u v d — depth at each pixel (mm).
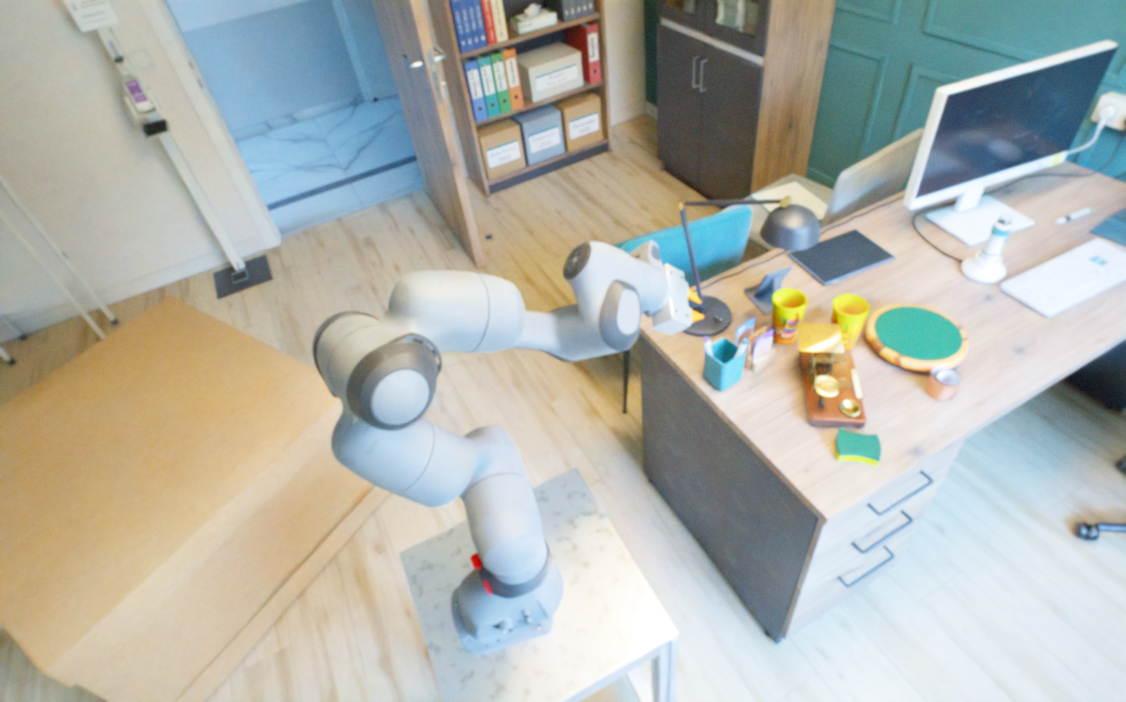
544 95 3622
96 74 2846
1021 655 1705
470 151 3724
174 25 2916
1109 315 1565
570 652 1135
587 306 983
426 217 3717
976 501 2039
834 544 1420
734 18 3069
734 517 1696
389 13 2870
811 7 2622
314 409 1939
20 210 2820
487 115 3535
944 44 2340
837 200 2076
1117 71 1904
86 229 3182
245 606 1906
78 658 1490
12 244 2744
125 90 2930
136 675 1643
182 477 1811
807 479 1331
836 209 2109
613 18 3869
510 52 3370
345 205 3933
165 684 1738
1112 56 1657
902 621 1802
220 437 1903
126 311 3372
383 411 713
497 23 3269
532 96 3590
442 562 1292
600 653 1128
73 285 3302
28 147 2882
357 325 783
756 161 2996
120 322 3305
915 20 2403
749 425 1449
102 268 3321
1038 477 2075
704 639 1829
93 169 3049
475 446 930
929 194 1764
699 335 1670
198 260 3524
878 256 1816
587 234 3396
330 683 1861
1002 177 1823
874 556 1654
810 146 3115
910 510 1559
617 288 981
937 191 1767
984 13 2174
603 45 3587
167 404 2039
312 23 4651
